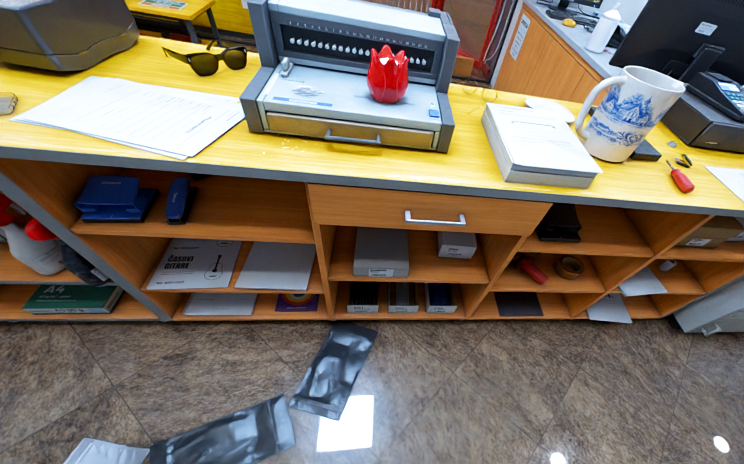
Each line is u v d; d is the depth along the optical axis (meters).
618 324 1.597
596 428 1.239
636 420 1.290
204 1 2.267
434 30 0.724
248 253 1.115
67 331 1.121
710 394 1.432
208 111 0.684
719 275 1.320
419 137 0.704
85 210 0.734
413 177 0.672
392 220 0.763
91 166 0.774
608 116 0.805
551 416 1.238
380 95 0.676
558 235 0.998
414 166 0.699
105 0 0.723
